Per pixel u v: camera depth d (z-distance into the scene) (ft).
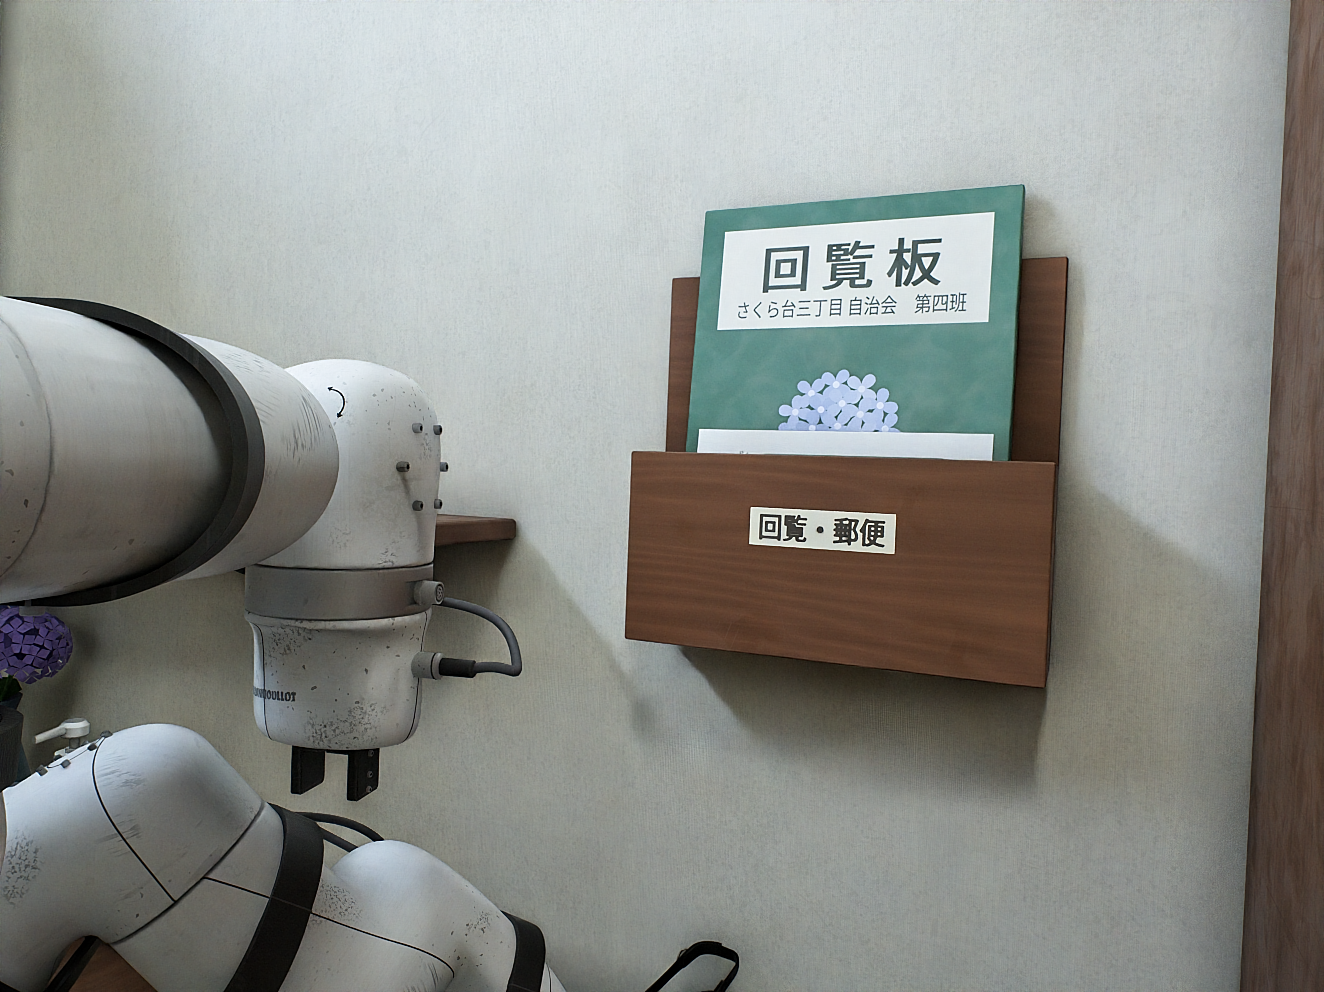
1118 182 2.217
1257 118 2.103
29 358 0.714
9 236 3.910
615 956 2.766
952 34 2.370
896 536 2.181
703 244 2.574
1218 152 2.134
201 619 3.459
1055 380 2.242
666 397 2.694
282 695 1.286
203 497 0.879
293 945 1.304
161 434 0.819
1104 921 2.234
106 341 0.809
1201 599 2.150
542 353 2.862
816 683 2.517
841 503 2.233
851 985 2.481
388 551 1.265
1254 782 2.057
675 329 2.644
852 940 2.480
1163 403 2.180
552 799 2.852
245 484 0.868
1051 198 2.277
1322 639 1.545
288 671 1.282
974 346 2.253
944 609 2.138
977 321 2.257
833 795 2.499
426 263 3.039
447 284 3.005
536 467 2.872
